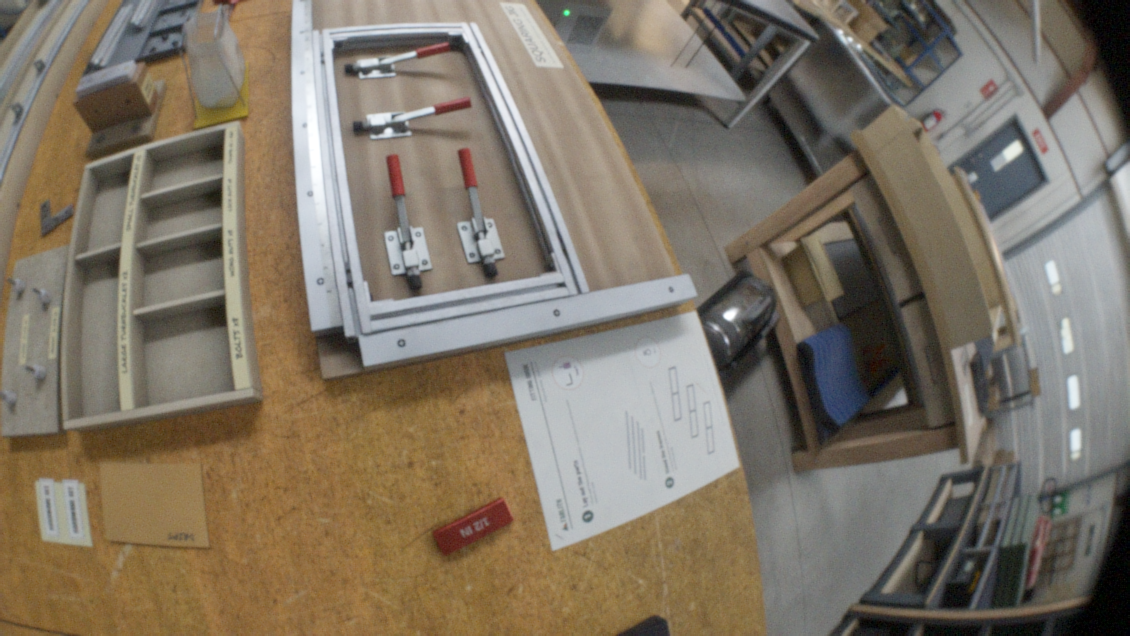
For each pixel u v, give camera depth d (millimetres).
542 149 522
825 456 1269
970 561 761
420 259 436
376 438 389
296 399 387
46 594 246
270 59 529
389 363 383
